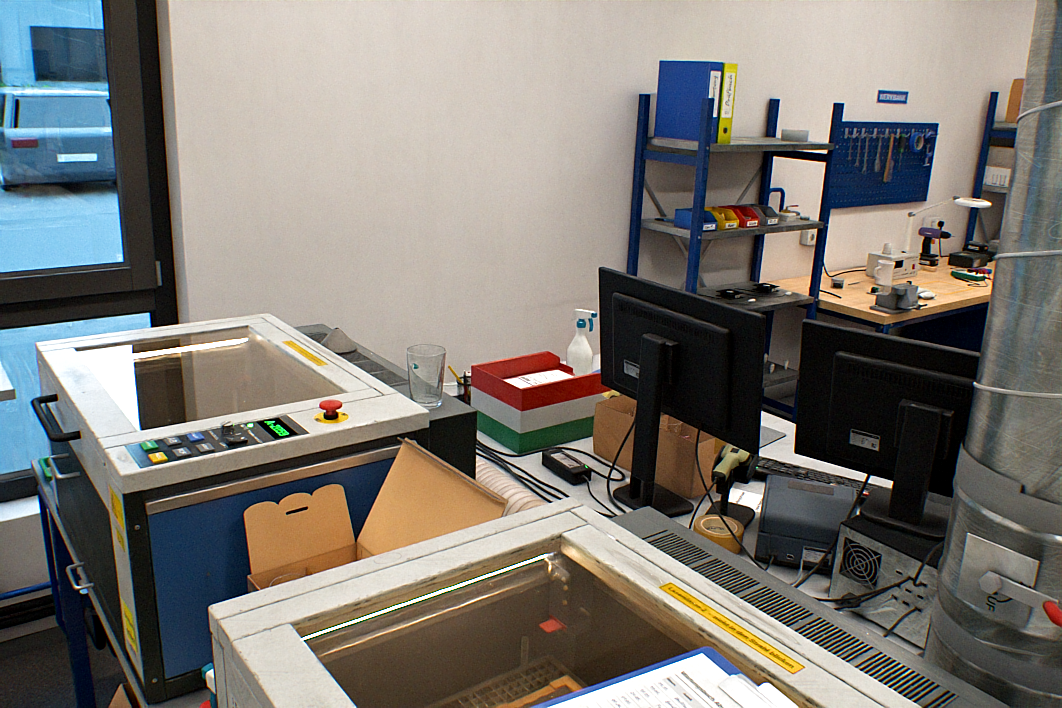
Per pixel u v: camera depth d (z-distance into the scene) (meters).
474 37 3.276
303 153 3.007
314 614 0.990
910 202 5.296
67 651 2.892
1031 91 0.907
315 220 3.096
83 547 1.741
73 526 1.815
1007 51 5.523
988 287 4.763
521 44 3.403
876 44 4.707
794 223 4.079
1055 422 0.911
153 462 1.341
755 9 4.100
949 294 4.550
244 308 3.027
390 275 3.330
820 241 4.190
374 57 3.066
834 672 0.923
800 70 4.397
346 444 1.517
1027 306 0.920
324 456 1.504
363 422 1.535
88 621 2.728
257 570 1.411
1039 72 0.892
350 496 1.552
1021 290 0.926
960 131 5.429
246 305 3.028
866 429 1.824
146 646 1.394
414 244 3.356
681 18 3.847
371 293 3.302
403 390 1.801
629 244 3.989
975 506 0.998
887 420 1.787
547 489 2.283
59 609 2.480
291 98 2.932
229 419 1.523
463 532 1.180
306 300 3.155
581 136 3.692
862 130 4.791
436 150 3.306
